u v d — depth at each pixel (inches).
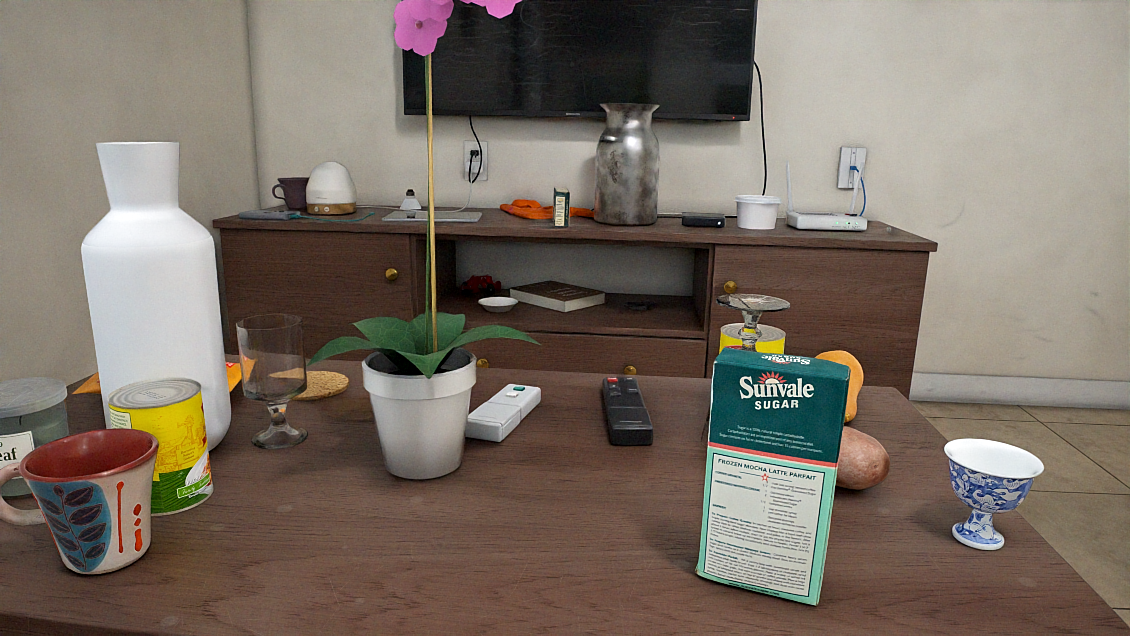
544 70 78.85
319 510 25.28
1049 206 81.26
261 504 25.56
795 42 79.76
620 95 78.73
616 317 76.92
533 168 86.04
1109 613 20.06
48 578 20.79
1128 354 84.41
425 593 20.85
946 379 87.03
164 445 24.08
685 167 84.30
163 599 20.12
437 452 27.32
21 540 22.67
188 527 23.89
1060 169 80.15
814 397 19.17
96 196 61.86
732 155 83.45
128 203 26.20
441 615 19.90
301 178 85.71
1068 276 82.94
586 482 27.81
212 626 19.10
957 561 22.75
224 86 80.88
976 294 84.54
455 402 27.07
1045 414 84.03
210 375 28.45
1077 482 66.89
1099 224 81.15
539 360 73.68
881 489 27.54
